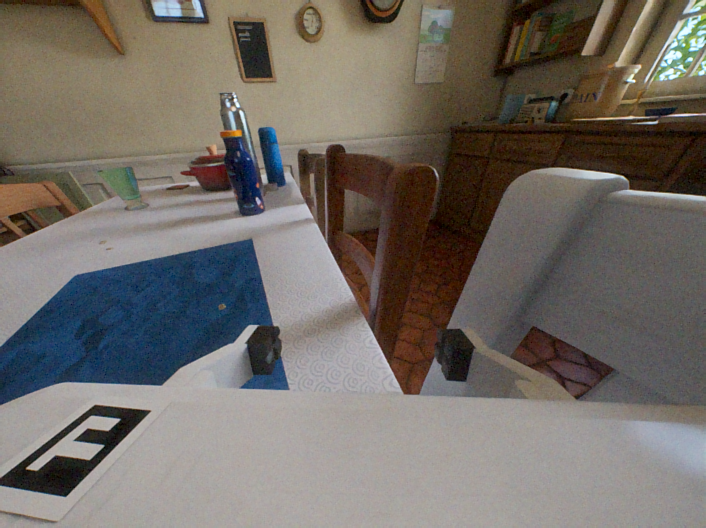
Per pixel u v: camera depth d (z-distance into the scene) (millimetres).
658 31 1262
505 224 115
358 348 225
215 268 375
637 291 88
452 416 52
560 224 94
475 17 1652
